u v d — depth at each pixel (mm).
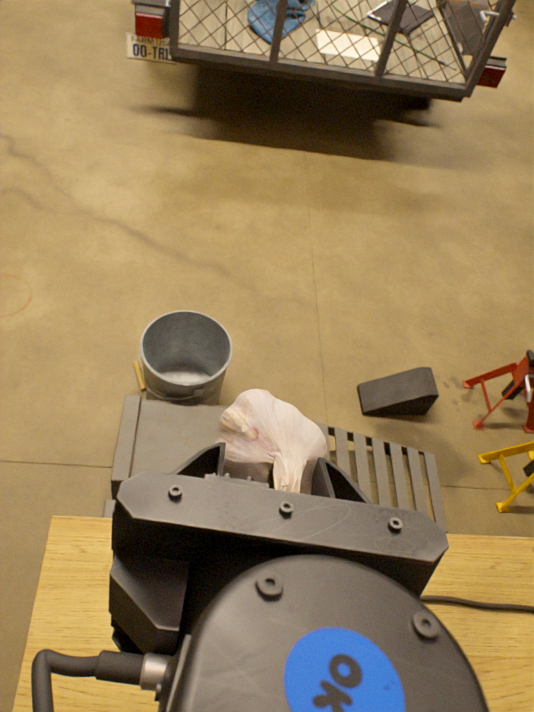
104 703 527
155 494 198
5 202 2069
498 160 2683
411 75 2165
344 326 1970
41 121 2359
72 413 1638
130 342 1804
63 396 1664
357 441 1615
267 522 196
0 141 2252
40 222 2039
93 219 2085
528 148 2780
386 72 2137
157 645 201
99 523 618
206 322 1618
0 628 1309
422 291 2120
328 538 195
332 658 117
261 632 118
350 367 1874
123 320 1849
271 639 118
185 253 2055
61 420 1621
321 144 2551
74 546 601
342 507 207
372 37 2292
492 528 1625
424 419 1801
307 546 193
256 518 197
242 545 209
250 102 2657
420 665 120
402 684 116
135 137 2388
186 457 1432
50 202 2102
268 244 2143
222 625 118
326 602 127
